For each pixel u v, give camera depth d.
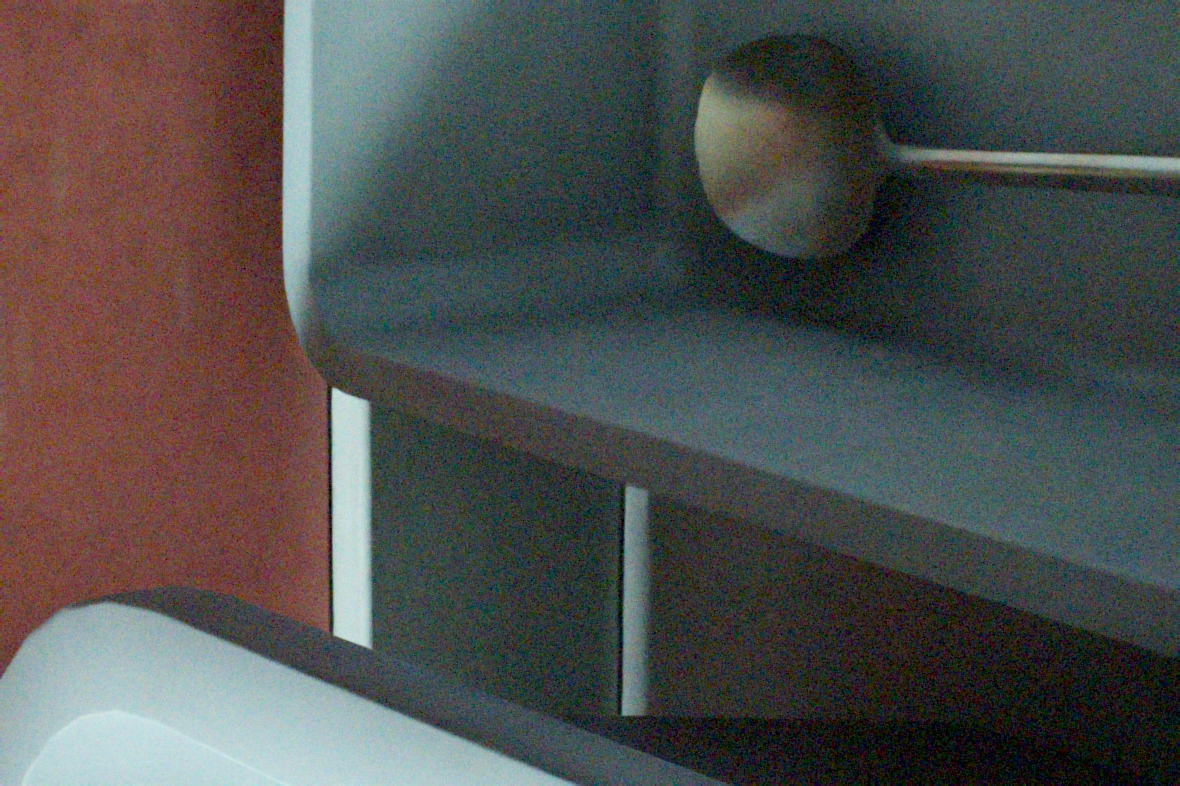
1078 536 0.394
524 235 0.561
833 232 0.527
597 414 0.471
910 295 0.524
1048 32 0.489
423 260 0.550
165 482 0.558
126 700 0.454
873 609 0.544
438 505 0.580
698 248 0.571
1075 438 0.448
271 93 0.559
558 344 0.525
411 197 0.547
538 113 0.558
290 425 0.571
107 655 0.458
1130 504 0.409
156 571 0.560
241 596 0.571
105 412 0.549
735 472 0.441
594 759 0.363
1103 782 0.477
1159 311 0.474
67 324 0.542
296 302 0.543
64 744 0.481
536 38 0.555
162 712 0.444
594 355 0.515
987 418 0.462
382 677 0.402
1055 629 0.505
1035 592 0.391
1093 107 0.482
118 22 0.539
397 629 0.579
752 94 0.544
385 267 0.546
